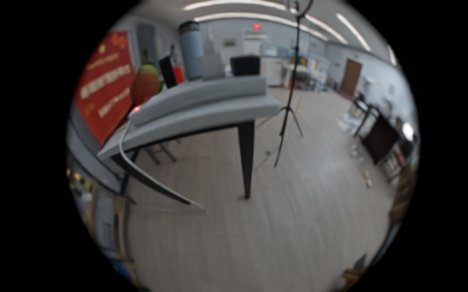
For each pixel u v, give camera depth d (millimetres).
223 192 758
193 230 535
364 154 825
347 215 439
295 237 468
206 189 774
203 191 762
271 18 1595
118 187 542
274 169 872
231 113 134
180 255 362
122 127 151
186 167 921
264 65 2004
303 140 1086
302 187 730
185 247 424
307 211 587
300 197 676
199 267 318
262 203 684
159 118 136
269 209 648
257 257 402
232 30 2107
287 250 409
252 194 738
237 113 136
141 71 123
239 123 186
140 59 761
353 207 461
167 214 591
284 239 475
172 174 864
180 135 185
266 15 1412
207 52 101
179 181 816
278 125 1283
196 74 282
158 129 122
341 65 2204
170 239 442
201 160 974
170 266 251
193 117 126
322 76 2020
